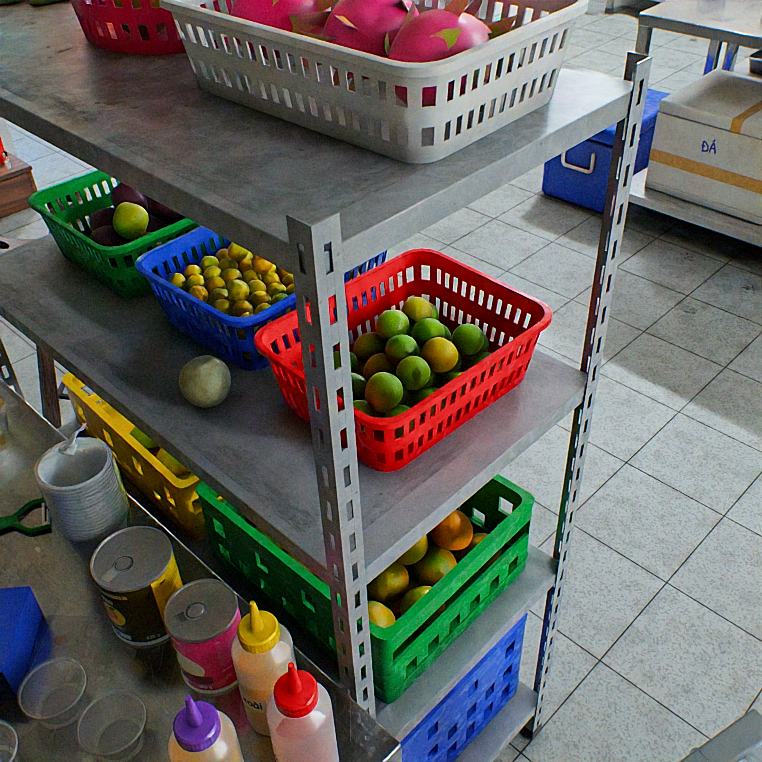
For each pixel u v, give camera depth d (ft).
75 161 13.697
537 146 2.733
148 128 2.895
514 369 3.773
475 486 3.495
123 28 3.565
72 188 4.954
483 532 4.941
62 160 13.742
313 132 2.825
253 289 4.148
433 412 3.617
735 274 10.466
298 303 2.338
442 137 2.572
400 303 4.470
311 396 2.542
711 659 6.351
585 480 7.824
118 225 4.632
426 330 3.826
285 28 3.072
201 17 2.838
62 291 4.667
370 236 2.317
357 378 3.723
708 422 8.386
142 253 4.438
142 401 3.906
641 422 8.417
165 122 2.932
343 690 3.585
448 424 3.702
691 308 9.925
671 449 8.106
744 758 3.275
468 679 4.892
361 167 2.603
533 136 2.743
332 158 2.661
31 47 3.624
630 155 3.210
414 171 2.569
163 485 4.938
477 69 2.627
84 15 3.515
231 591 3.320
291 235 2.200
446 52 2.567
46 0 4.128
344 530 2.866
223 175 2.589
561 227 11.522
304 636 4.491
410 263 4.196
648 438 8.234
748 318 9.732
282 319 3.757
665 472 7.872
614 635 6.536
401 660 4.031
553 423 3.808
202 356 3.799
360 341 3.951
